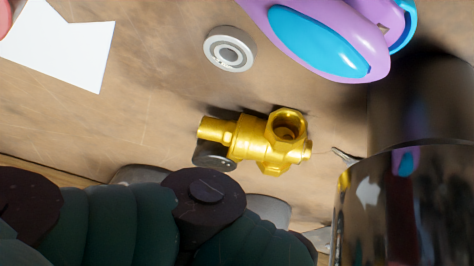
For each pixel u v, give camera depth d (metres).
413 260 0.098
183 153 0.320
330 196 0.368
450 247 0.097
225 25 0.184
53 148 0.340
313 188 0.355
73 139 0.319
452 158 0.116
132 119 0.278
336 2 0.104
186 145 0.306
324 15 0.104
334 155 0.291
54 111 0.280
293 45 0.111
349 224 0.124
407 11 0.147
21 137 0.327
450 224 0.101
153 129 0.288
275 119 0.236
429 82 0.166
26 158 0.368
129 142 0.313
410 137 0.147
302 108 0.239
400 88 0.171
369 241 0.111
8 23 0.080
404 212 0.109
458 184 0.109
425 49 0.181
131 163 0.352
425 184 0.112
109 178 0.394
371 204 0.119
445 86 0.163
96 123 0.290
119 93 0.249
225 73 0.217
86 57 0.217
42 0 0.183
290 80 0.215
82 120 0.288
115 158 0.346
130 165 0.351
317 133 0.264
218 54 0.188
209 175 0.054
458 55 0.182
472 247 0.095
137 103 0.257
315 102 0.231
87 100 0.261
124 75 0.230
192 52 0.204
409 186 0.114
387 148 0.145
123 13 0.185
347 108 0.233
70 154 0.348
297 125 0.242
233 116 0.258
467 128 0.146
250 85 0.224
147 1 0.176
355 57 0.110
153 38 0.198
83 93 0.254
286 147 0.223
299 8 0.104
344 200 0.135
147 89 0.241
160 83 0.233
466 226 0.100
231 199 0.051
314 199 0.381
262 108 0.245
